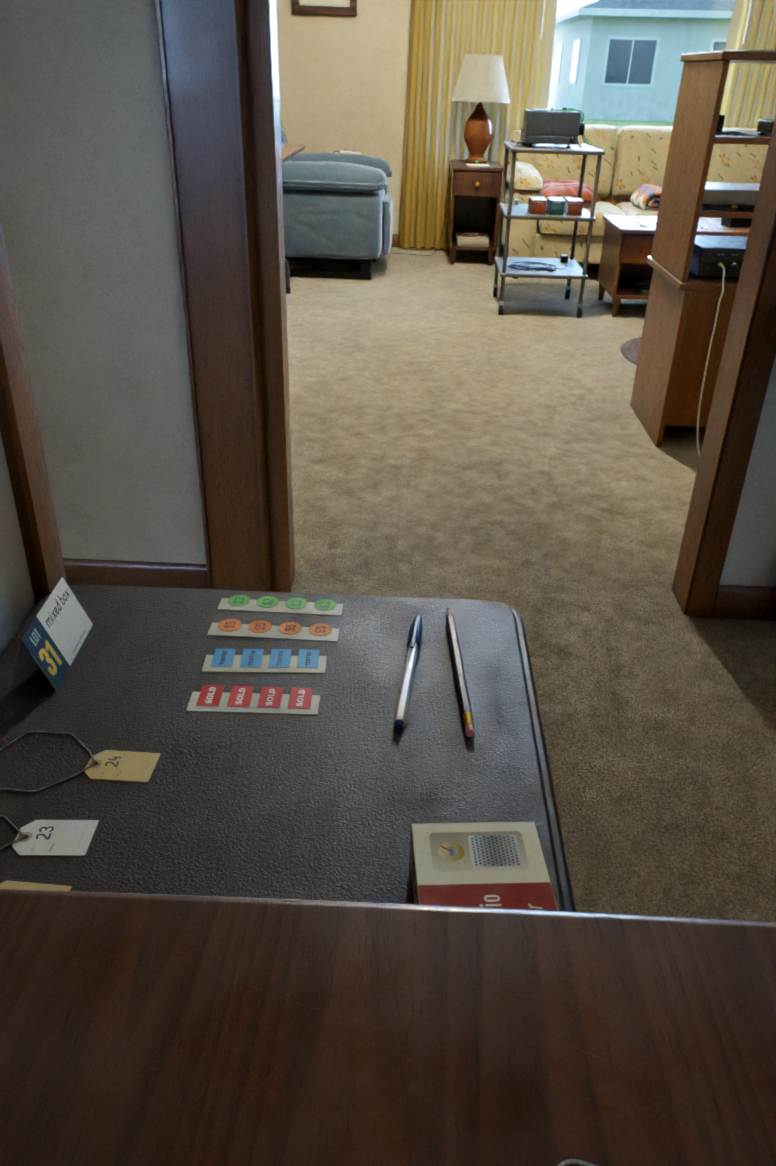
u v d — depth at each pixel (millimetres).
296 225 5284
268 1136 232
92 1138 231
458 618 760
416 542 2430
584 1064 252
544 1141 233
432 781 583
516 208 4786
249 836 536
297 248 5353
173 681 669
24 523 764
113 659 692
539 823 553
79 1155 228
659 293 3167
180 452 1971
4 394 709
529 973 276
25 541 773
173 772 583
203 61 1562
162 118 1651
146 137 1667
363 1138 233
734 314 1891
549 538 2475
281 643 718
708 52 2679
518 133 5929
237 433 1893
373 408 3401
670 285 3035
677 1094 245
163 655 698
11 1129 233
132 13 1574
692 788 1613
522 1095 243
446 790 576
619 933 290
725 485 1964
